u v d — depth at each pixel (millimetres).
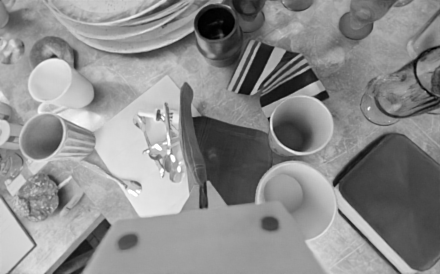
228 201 386
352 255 353
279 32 450
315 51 433
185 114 274
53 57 496
